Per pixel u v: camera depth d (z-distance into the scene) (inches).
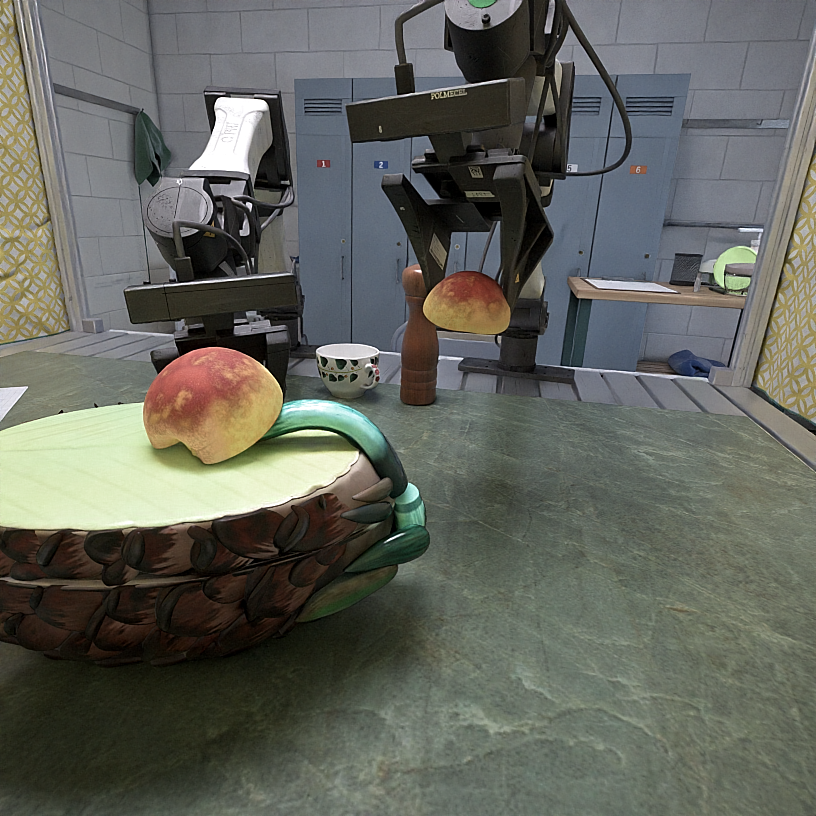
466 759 10.25
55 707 10.98
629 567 16.25
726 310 115.20
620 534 17.98
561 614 14.17
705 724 11.17
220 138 23.51
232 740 10.44
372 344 115.61
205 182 18.04
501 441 25.27
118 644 10.11
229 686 11.62
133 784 9.57
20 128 38.44
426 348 28.60
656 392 34.17
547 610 14.30
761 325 34.57
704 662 12.78
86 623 9.84
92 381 31.64
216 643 10.90
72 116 104.73
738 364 35.59
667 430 27.49
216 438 10.74
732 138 105.27
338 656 12.53
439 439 25.22
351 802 9.41
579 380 36.16
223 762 10.01
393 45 112.90
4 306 39.13
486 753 10.38
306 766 10.00
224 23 118.71
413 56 112.75
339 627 13.42
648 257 98.50
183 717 10.87
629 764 10.27
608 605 14.58
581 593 15.01
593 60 17.12
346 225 108.69
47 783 9.53
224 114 25.09
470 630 13.49
